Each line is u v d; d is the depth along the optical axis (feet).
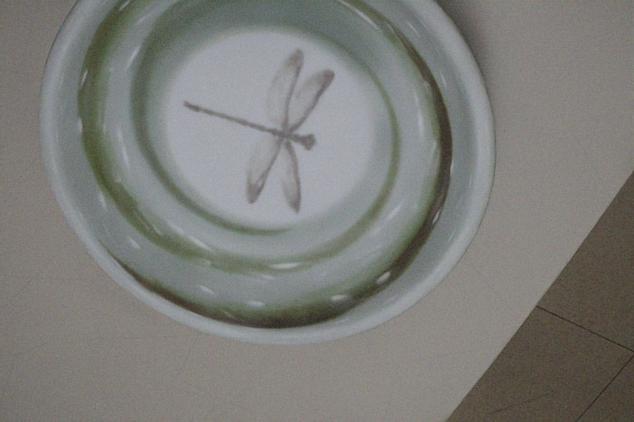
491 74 0.569
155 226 0.617
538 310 4.284
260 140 0.584
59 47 0.512
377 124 0.568
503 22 0.548
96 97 0.563
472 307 0.671
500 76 0.568
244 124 0.579
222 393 0.752
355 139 0.576
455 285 0.662
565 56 0.555
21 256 0.700
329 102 0.564
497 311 0.670
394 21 0.512
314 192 0.601
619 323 4.269
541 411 4.642
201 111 0.578
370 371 0.717
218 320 0.613
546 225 0.624
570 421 4.661
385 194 0.591
